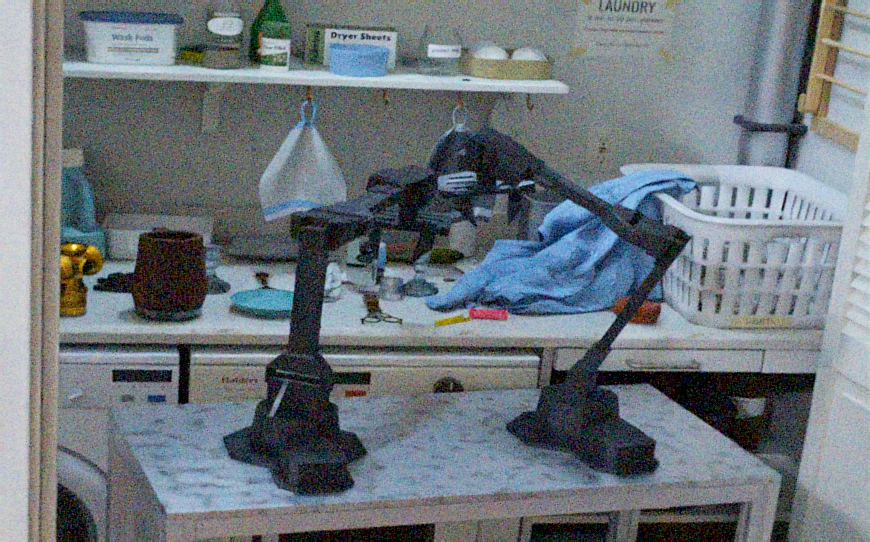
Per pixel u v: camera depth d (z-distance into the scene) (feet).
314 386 9.026
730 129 12.665
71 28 11.687
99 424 10.308
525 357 10.580
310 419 9.001
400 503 8.652
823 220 11.633
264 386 10.362
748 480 9.236
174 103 11.977
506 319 10.793
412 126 12.294
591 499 8.991
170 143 12.075
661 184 11.172
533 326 10.676
